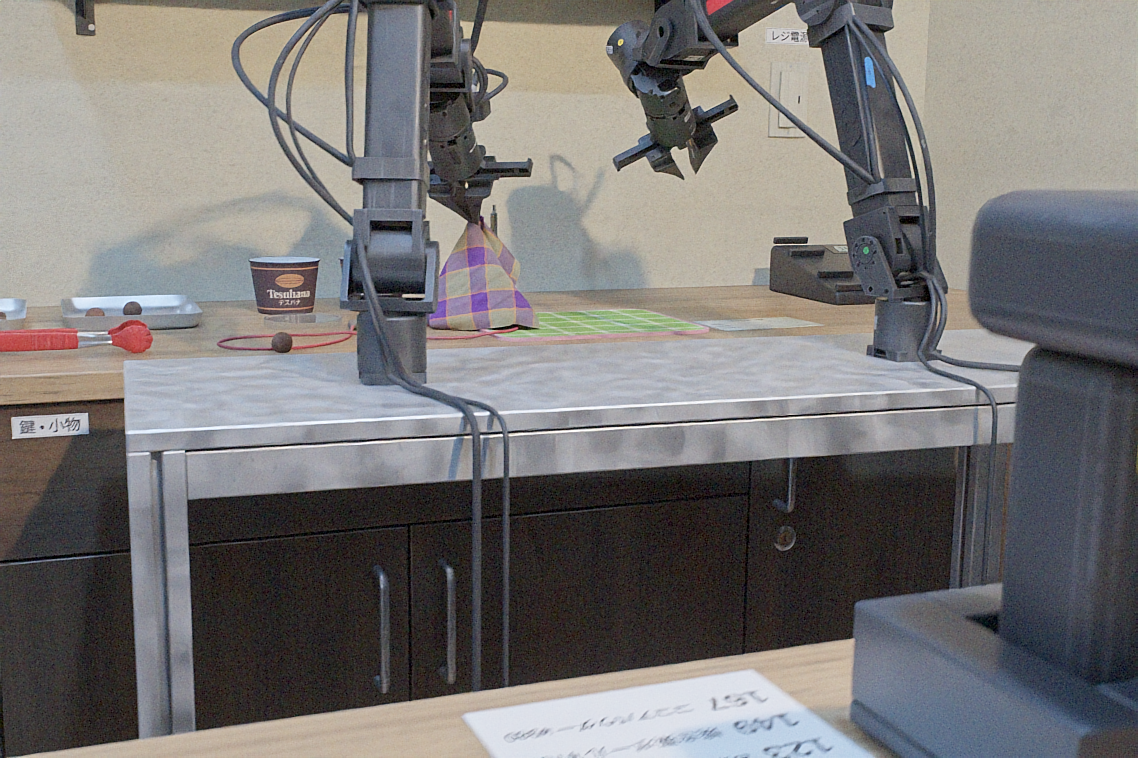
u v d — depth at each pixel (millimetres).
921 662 386
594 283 2114
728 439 1119
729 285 2201
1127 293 321
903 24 2238
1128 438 353
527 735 414
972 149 2166
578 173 2074
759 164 2184
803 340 1450
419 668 1518
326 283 1961
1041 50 2006
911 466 1719
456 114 1494
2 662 1352
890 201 1317
